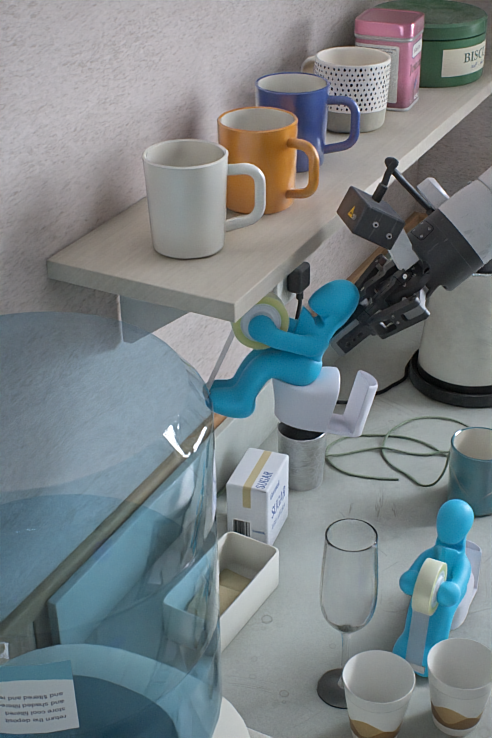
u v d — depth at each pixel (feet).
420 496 4.911
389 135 4.515
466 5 5.271
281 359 3.742
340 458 5.167
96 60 3.521
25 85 3.236
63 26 3.328
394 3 5.319
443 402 5.555
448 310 5.387
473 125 6.424
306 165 4.128
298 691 3.936
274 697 3.913
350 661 3.704
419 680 3.974
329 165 4.219
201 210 3.409
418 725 3.795
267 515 4.473
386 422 5.424
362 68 4.358
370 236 3.538
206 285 3.345
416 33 4.664
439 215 3.642
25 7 3.151
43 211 3.461
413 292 3.627
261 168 3.700
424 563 3.863
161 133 3.980
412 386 5.709
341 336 3.727
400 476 5.041
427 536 4.672
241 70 4.410
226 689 3.947
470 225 3.583
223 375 4.927
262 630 4.202
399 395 5.636
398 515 4.796
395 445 5.253
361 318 3.696
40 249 3.493
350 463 5.132
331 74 4.400
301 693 3.928
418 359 5.730
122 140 3.765
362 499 4.897
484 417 5.453
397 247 3.642
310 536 4.681
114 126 3.702
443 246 3.602
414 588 3.825
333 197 3.940
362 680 3.770
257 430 5.184
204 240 3.470
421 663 3.945
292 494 4.933
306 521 4.768
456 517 3.960
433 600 3.864
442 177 6.669
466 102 4.897
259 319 3.646
